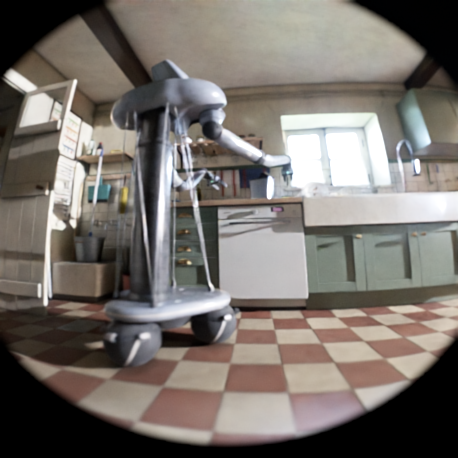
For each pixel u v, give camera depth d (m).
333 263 1.563
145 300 0.913
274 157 1.520
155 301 0.844
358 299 1.549
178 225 1.733
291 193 2.252
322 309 1.567
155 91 1.008
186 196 2.372
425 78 2.042
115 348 0.756
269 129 2.413
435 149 2.005
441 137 1.858
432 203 1.505
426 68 1.887
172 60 2.097
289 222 1.572
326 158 2.596
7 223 1.496
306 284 1.540
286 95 2.424
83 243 1.999
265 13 1.586
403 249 1.520
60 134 1.582
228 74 2.328
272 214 1.650
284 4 1.488
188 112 1.221
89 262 2.038
